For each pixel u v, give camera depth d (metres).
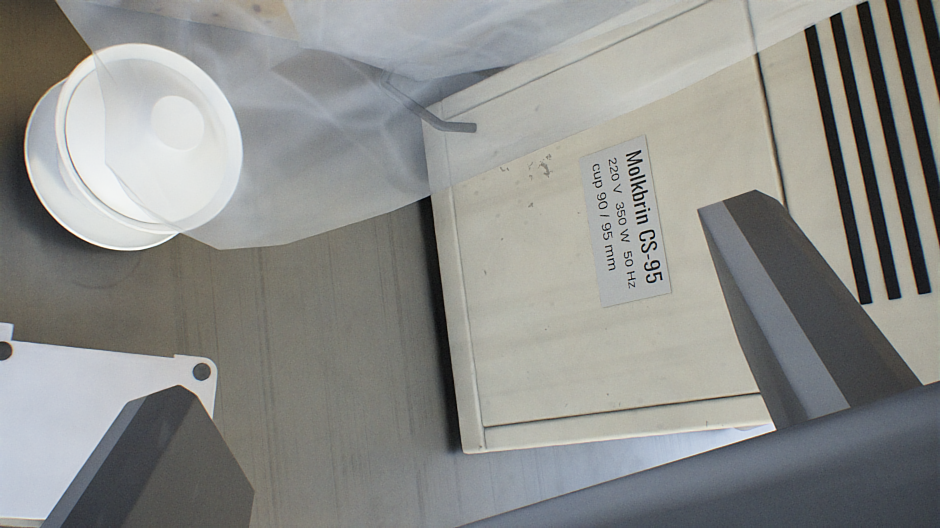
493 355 0.661
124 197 0.497
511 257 0.653
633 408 0.581
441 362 0.696
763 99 0.528
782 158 0.517
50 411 0.485
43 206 0.535
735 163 0.537
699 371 0.547
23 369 0.486
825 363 0.081
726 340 0.536
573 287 0.614
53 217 0.537
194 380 0.517
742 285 0.098
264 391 0.598
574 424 0.609
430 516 0.659
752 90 0.531
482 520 0.060
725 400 0.535
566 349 0.616
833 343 0.083
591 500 0.059
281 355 0.612
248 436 0.585
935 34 0.462
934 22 0.463
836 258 0.494
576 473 0.760
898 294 0.470
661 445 0.835
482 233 0.673
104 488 0.108
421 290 0.698
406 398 0.668
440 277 0.713
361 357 0.651
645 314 0.575
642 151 0.580
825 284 0.092
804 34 0.511
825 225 0.498
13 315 0.512
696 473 0.057
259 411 0.593
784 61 0.518
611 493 0.058
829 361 0.081
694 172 0.555
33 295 0.521
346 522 0.616
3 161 0.526
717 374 0.539
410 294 0.691
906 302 0.468
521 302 0.645
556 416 0.620
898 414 0.056
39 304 0.522
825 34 0.503
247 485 0.134
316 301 0.638
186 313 0.576
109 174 0.492
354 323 0.654
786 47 0.518
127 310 0.553
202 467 0.124
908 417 0.055
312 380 0.622
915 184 0.467
